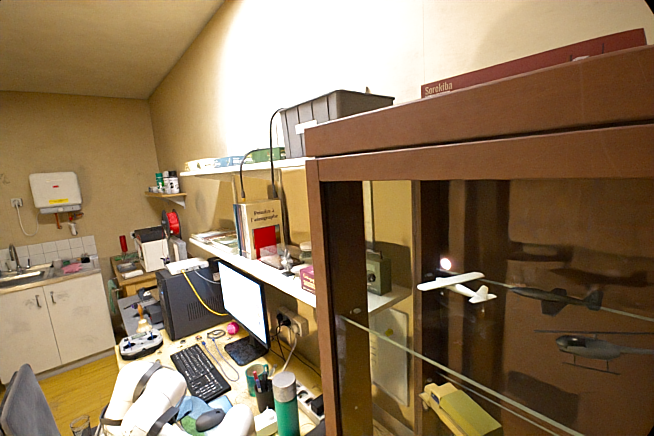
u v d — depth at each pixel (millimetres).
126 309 2074
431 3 693
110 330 2768
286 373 954
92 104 2947
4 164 2597
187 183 2541
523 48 570
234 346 1520
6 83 2377
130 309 2070
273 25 1200
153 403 666
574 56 311
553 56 324
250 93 1437
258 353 1448
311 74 1067
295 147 818
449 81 413
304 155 794
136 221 3279
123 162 3154
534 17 549
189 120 2231
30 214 2735
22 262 2721
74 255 2956
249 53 1384
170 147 2801
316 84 1055
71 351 2598
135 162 3223
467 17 638
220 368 1373
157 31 1750
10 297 2322
